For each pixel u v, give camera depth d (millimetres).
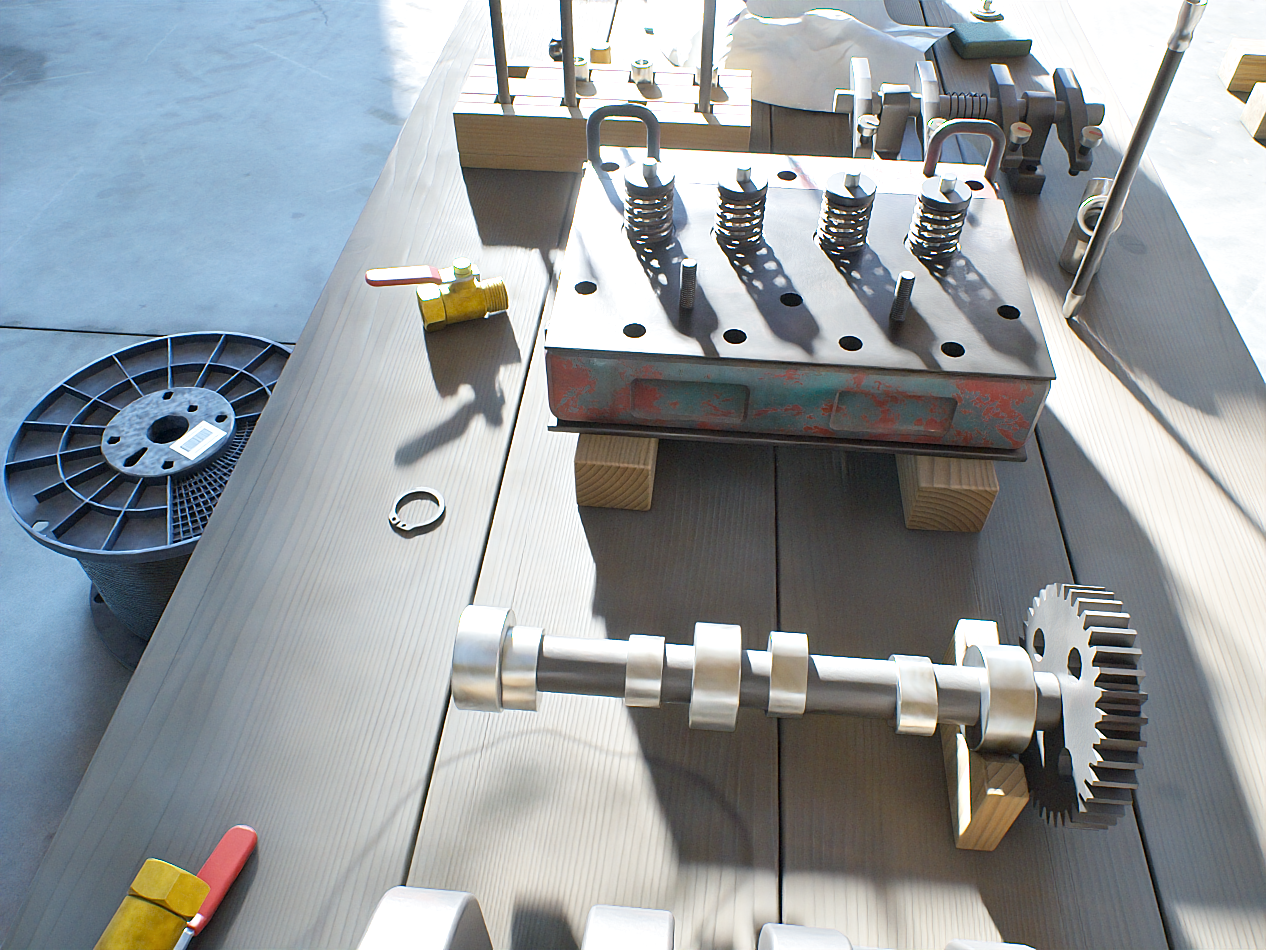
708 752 431
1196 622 478
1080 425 570
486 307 622
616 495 517
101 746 431
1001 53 887
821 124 807
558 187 740
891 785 421
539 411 576
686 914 385
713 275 514
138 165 2288
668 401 495
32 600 1455
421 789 419
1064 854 401
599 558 503
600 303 497
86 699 1344
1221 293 1974
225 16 2849
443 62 880
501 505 527
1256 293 1975
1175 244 694
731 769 426
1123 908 386
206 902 379
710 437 507
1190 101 2525
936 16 953
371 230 701
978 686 380
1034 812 413
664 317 490
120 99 2506
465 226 705
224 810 412
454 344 616
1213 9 2920
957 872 396
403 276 593
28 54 2683
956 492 493
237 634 471
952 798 410
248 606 482
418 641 469
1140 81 2598
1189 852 401
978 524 509
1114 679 348
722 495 532
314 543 509
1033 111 714
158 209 2163
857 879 394
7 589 1468
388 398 583
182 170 2273
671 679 385
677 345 476
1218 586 492
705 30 685
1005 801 367
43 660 1386
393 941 244
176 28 2794
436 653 464
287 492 532
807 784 421
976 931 380
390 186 740
